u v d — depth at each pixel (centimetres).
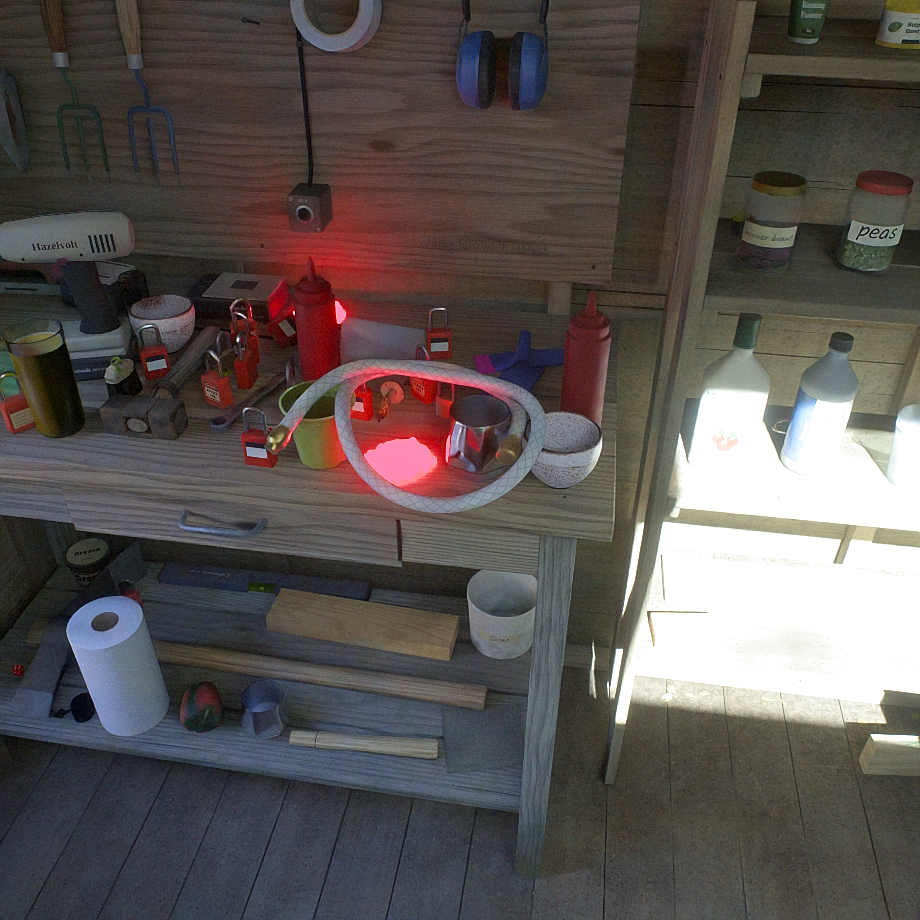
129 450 110.6
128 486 108.6
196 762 149.9
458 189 132.4
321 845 158.5
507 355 130.5
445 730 154.0
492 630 163.0
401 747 148.9
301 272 150.6
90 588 172.9
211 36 124.8
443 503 94.4
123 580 173.7
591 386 106.1
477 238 136.5
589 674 191.4
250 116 130.8
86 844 158.2
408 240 138.6
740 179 129.6
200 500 112.2
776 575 158.9
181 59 127.4
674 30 119.2
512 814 163.7
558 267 137.2
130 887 151.7
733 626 150.7
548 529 101.8
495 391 107.9
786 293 107.6
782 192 104.6
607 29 116.1
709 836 160.0
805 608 152.0
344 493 103.6
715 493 126.3
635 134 128.2
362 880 153.1
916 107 119.9
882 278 111.5
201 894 150.8
